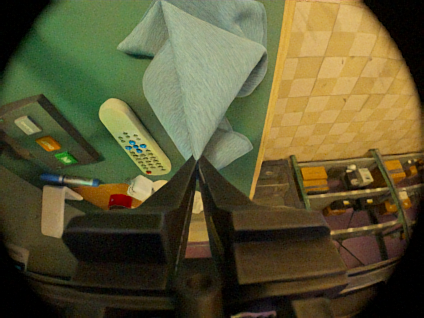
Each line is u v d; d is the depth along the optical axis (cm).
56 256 52.9
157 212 5.3
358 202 171.0
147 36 16.5
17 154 33.2
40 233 48.7
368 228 143.6
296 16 85.7
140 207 7.2
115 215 5.0
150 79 16.6
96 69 20.4
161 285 5.1
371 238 176.8
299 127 156.0
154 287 5.1
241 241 5.1
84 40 17.5
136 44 16.9
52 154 30.1
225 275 6.5
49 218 43.1
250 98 24.5
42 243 48.7
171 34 13.0
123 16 16.0
